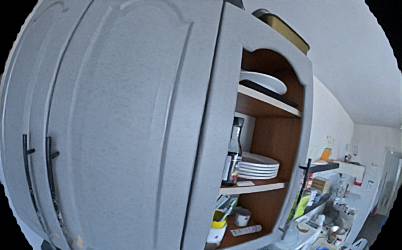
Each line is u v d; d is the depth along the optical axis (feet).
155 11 0.696
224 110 0.903
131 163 0.729
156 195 0.807
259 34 0.984
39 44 0.389
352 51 1.406
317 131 3.217
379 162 3.373
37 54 0.402
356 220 3.679
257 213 1.762
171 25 0.746
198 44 0.813
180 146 0.819
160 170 0.804
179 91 0.796
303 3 1.138
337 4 0.729
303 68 1.229
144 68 0.719
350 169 3.199
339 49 1.624
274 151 1.762
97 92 0.635
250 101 1.272
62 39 0.483
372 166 3.889
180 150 0.820
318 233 2.546
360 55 1.316
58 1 0.348
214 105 0.876
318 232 2.553
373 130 4.189
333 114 3.747
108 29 0.612
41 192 0.471
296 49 1.183
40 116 0.483
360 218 3.429
